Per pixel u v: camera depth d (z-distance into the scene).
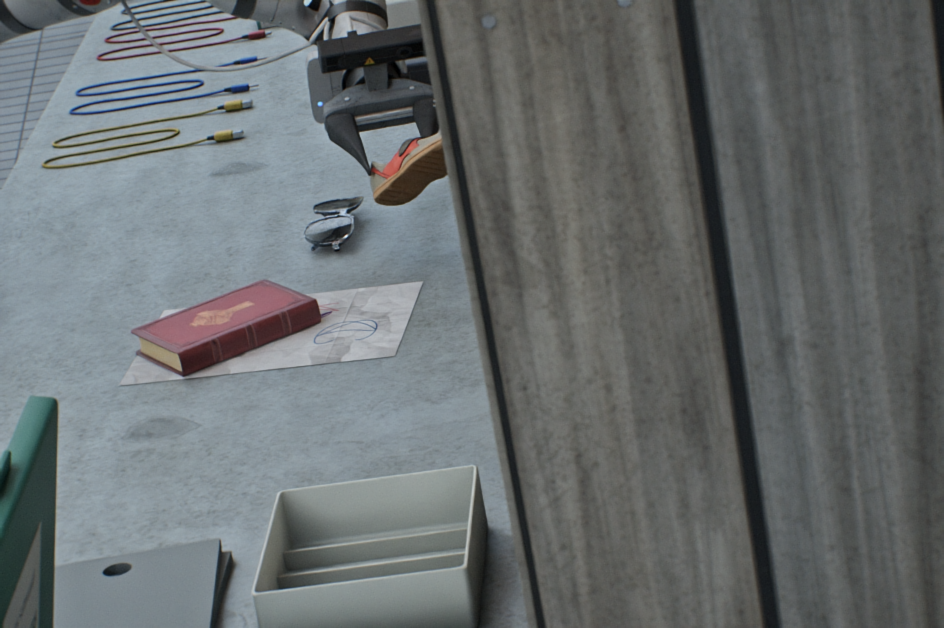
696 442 1.423
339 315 2.916
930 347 1.401
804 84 1.350
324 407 2.684
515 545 1.459
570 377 1.410
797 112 1.356
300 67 3.887
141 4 4.399
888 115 1.356
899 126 1.358
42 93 6.323
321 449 2.588
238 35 4.119
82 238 3.319
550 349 1.405
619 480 1.432
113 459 2.652
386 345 2.810
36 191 3.537
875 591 1.453
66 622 2.286
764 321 1.397
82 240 3.312
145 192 3.452
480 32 1.343
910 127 1.358
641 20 1.340
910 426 1.417
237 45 4.064
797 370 1.407
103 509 2.543
